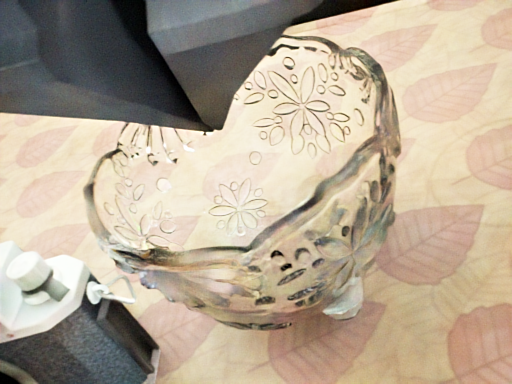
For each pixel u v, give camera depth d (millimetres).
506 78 310
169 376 264
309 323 254
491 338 221
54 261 247
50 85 111
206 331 273
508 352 215
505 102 299
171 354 272
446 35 354
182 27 100
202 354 265
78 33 119
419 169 290
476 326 226
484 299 232
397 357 229
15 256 240
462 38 346
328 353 241
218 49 108
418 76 338
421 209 273
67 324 231
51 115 130
